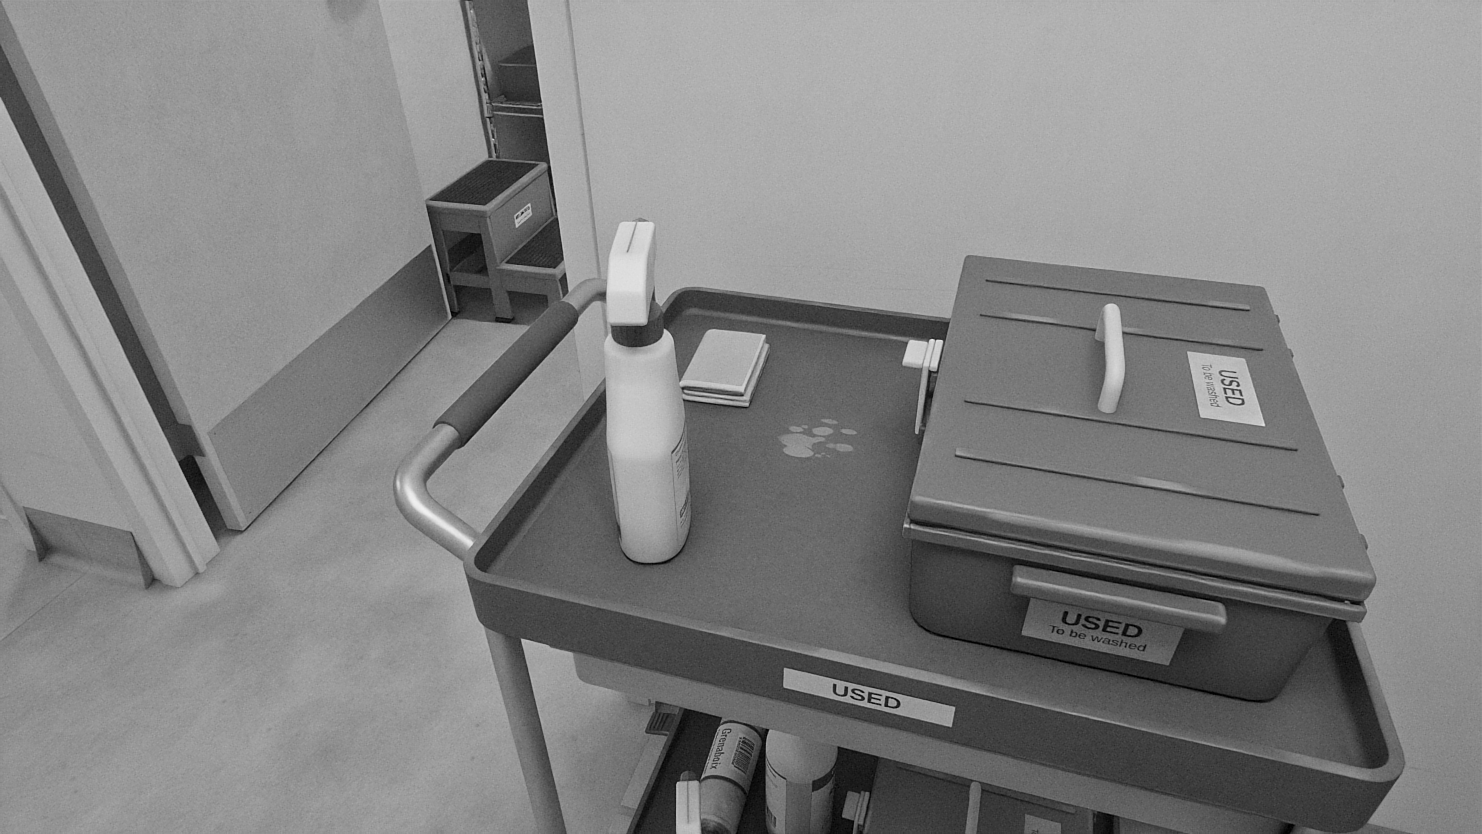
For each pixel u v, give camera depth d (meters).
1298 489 0.538
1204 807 0.608
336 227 2.187
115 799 1.464
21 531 1.918
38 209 1.465
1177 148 0.841
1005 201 0.916
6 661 1.703
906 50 0.862
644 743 1.536
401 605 1.807
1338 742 0.538
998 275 0.780
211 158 1.783
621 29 0.932
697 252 1.055
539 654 1.699
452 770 1.499
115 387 1.634
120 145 1.580
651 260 0.579
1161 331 0.691
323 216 2.135
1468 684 1.081
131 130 1.598
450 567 1.894
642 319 0.557
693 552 0.681
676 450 0.627
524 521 0.707
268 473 2.041
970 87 0.864
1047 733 0.541
